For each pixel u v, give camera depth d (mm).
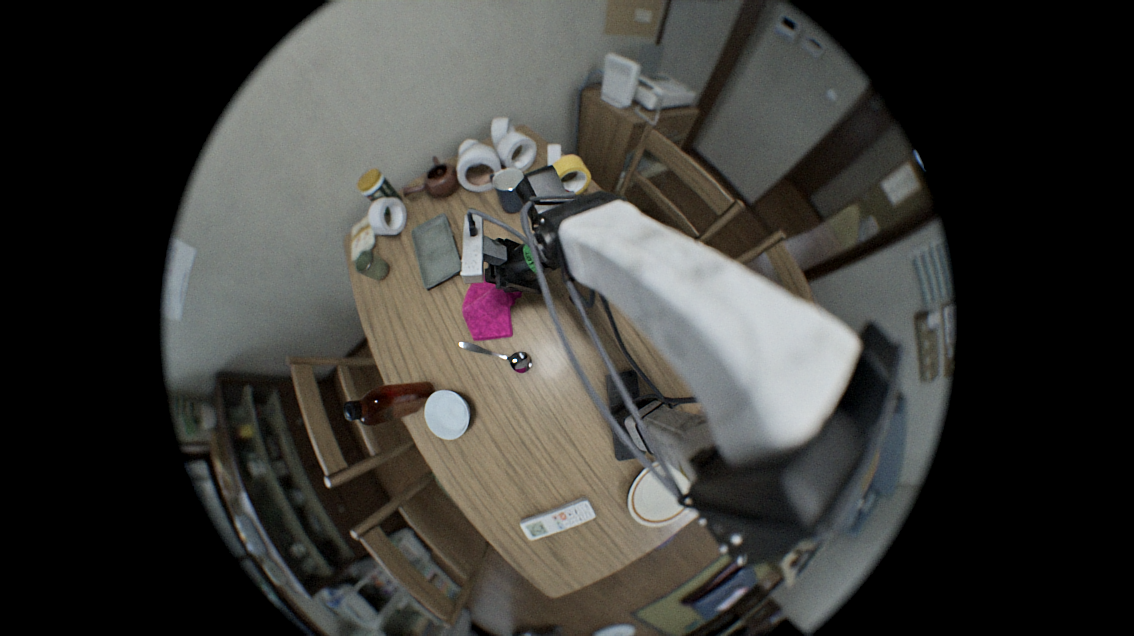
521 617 801
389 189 475
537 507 405
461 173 466
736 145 1092
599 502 407
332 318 807
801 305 58
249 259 289
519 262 288
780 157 854
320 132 254
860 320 785
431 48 255
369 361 683
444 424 414
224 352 300
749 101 747
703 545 916
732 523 54
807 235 1363
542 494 411
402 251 518
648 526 391
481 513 399
